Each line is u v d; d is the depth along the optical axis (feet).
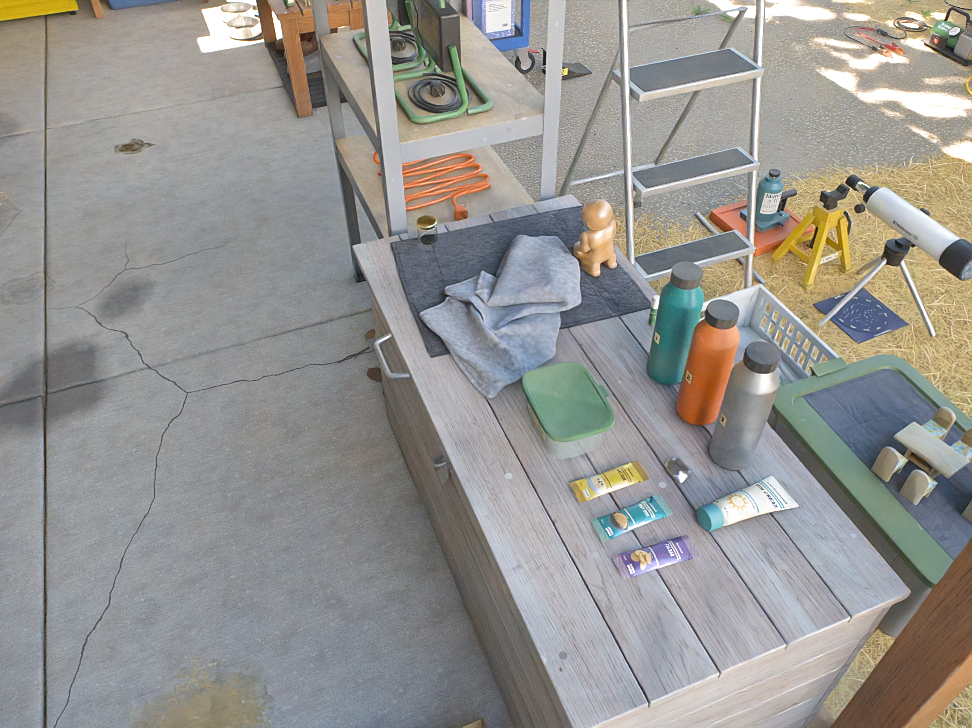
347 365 7.711
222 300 8.422
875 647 5.666
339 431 7.118
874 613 3.943
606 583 3.845
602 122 11.085
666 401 4.682
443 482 4.895
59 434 7.127
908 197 9.683
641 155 10.391
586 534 4.041
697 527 4.064
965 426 5.803
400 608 5.894
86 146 10.733
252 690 5.472
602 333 5.105
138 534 6.373
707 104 11.411
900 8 13.852
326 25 6.829
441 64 5.542
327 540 6.316
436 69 6.266
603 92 7.230
